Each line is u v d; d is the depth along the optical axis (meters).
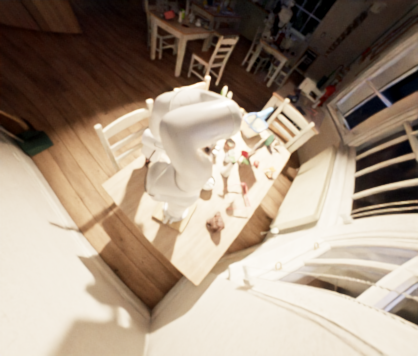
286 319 0.312
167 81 2.337
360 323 0.229
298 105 1.694
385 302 0.312
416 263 0.405
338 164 1.371
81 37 2.324
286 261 0.746
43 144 1.407
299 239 0.886
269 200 1.906
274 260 0.789
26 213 0.727
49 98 1.654
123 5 3.301
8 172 0.878
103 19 2.771
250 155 1.101
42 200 0.990
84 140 1.570
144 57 2.503
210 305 0.628
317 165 1.645
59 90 1.743
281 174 2.147
